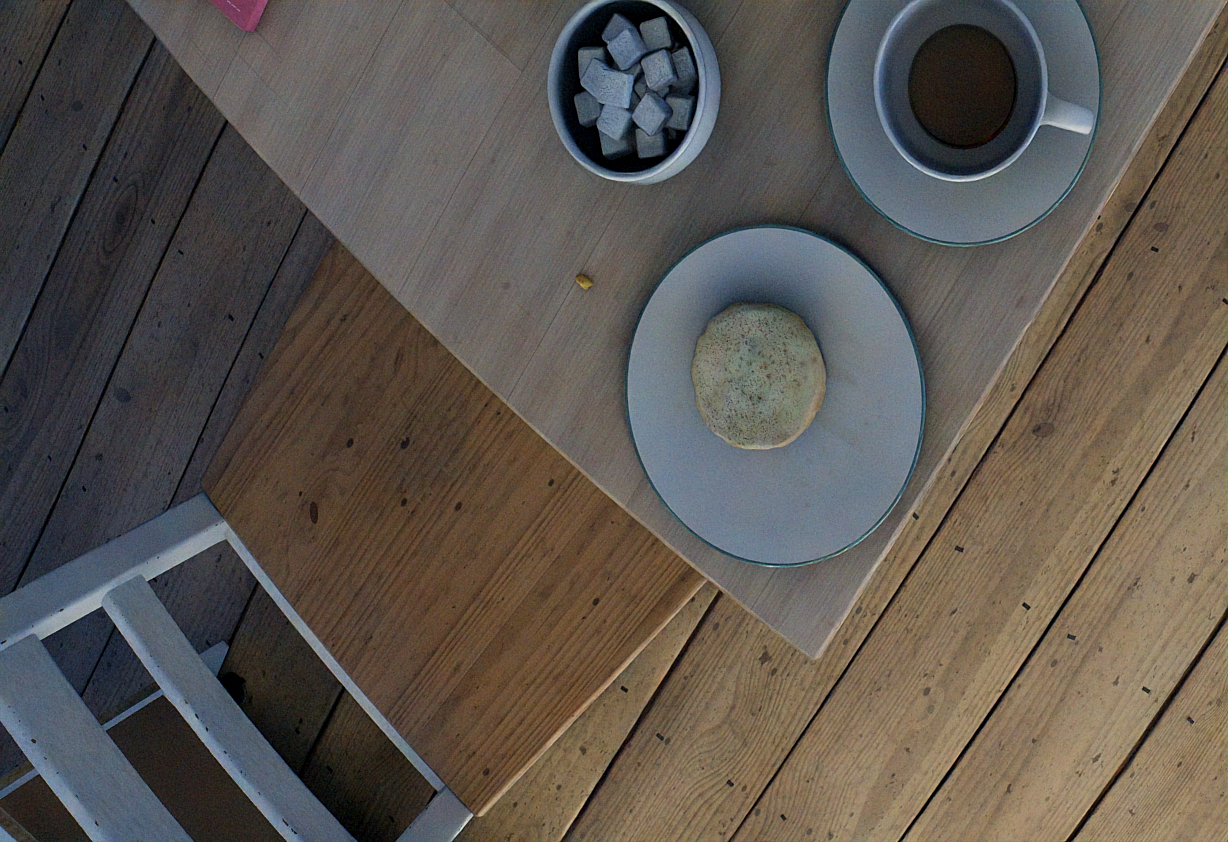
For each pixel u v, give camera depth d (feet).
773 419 1.932
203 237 4.448
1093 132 2.005
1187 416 4.443
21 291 4.408
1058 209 2.056
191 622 4.299
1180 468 4.424
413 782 4.266
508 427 2.954
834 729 4.324
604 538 2.933
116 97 4.491
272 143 2.049
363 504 2.927
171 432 4.372
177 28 2.065
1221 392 4.449
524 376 2.021
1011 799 4.304
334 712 4.288
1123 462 4.426
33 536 4.312
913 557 4.389
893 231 2.050
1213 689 4.351
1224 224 4.501
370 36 2.068
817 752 4.315
